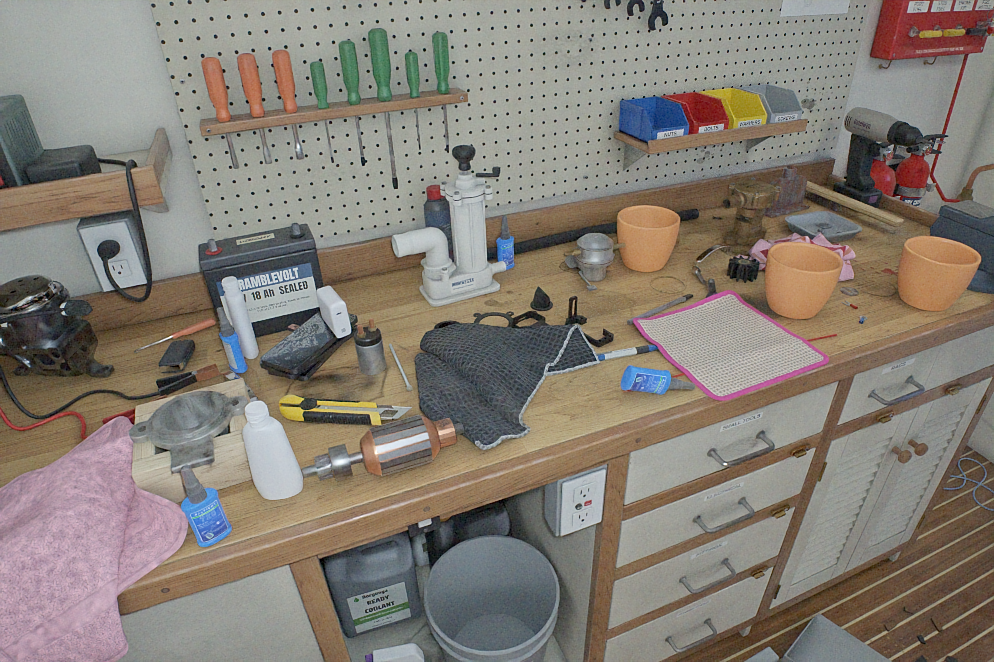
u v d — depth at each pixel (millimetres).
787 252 1069
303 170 1067
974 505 1787
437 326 1038
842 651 1432
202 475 727
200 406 794
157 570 649
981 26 1448
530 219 1298
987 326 1065
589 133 1243
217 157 1003
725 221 1399
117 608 619
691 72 1261
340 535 709
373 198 1141
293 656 846
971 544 1671
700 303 1078
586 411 854
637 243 1154
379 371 943
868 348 958
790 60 1340
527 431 815
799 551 1306
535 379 908
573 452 793
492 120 1152
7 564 593
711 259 1237
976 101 1680
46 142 917
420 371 913
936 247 1074
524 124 1181
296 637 828
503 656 1097
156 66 926
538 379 911
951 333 1025
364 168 1106
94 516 665
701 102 1268
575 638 1229
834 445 1128
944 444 1343
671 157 1349
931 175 1698
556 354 953
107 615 612
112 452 745
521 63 1118
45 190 754
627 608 1133
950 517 1755
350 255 1185
